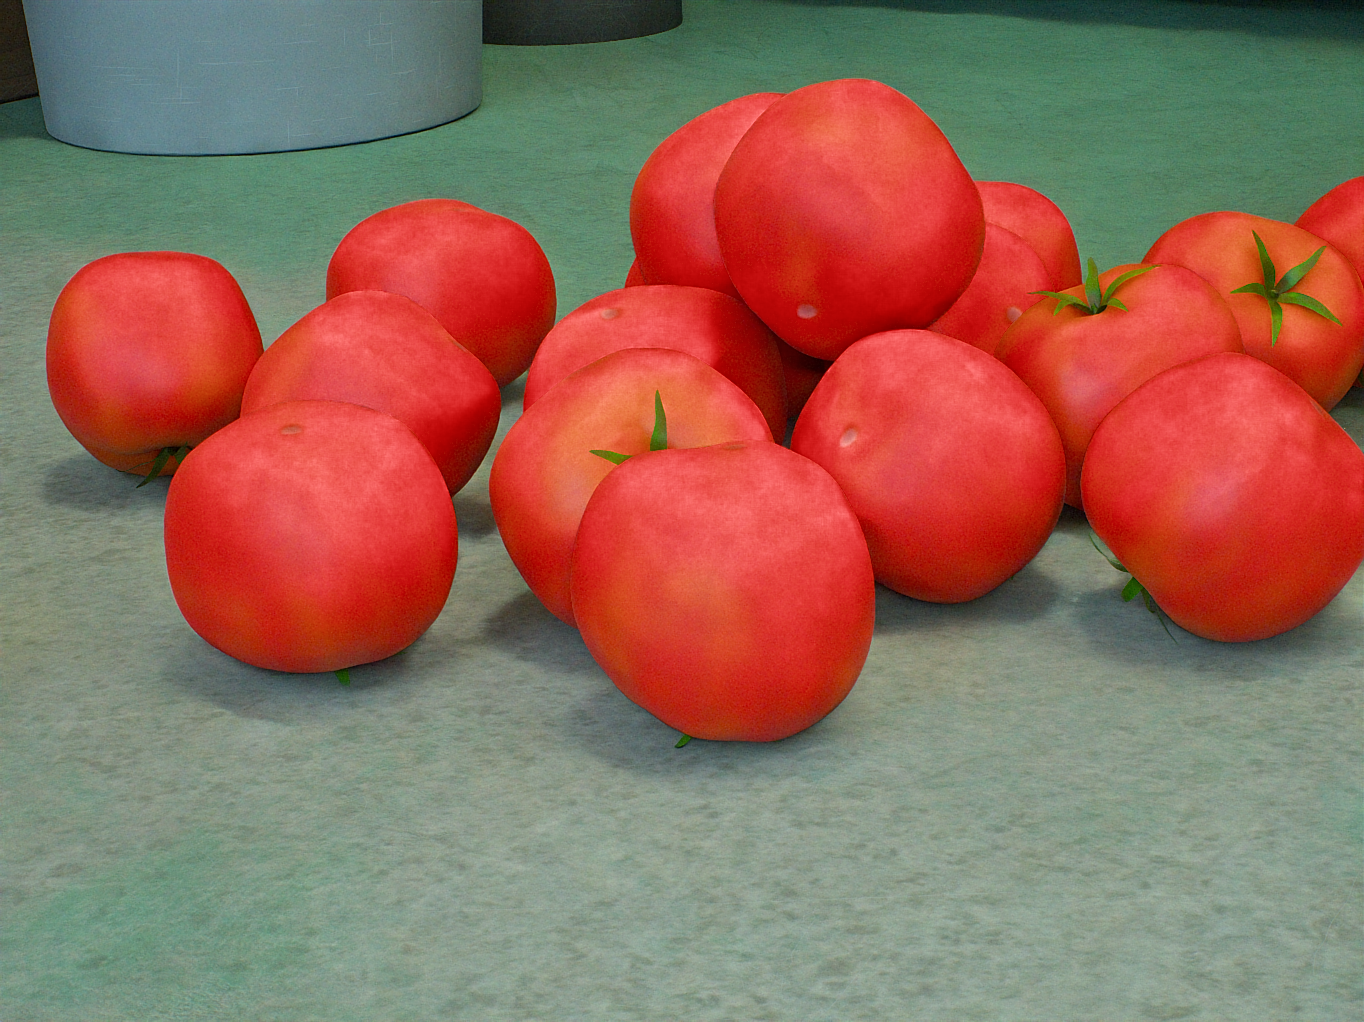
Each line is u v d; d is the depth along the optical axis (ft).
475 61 3.974
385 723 1.846
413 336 2.128
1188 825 1.648
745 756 1.771
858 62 4.270
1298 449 1.824
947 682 1.875
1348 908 1.538
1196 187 3.322
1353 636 1.924
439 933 1.554
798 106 2.022
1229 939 1.510
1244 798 1.680
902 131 2.005
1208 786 1.699
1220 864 1.597
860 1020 1.441
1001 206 2.442
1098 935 1.520
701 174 2.170
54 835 1.699
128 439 2.273
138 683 1.933
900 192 1.984
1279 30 4.396
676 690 1.712
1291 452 1.821
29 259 3.208
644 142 3.728
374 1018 1.464
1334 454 1.851
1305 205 3.206
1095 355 2.106
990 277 2.263
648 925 1.553
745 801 1.705
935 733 1.793
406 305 2.171
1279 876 1.579
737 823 1.676
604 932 1.547
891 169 1.986
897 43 4.427
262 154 3.757
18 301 3.015
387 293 2.182
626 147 3.700
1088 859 1.610
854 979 1.484
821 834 1.656
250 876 1.633
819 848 1.638
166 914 1.590
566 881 1.610
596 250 3.135
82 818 1.721
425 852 1.655
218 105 3.725
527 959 1.520
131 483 2.374
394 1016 1.466
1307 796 1.679
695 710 1.718
